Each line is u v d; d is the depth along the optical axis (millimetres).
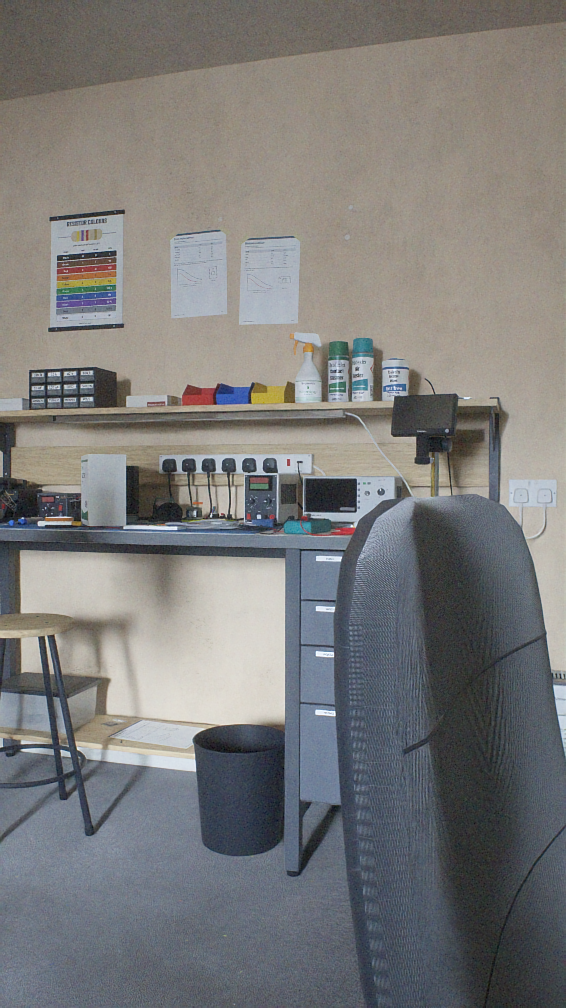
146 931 1853
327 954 1765
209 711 2904
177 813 2536
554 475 2562
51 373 2707
